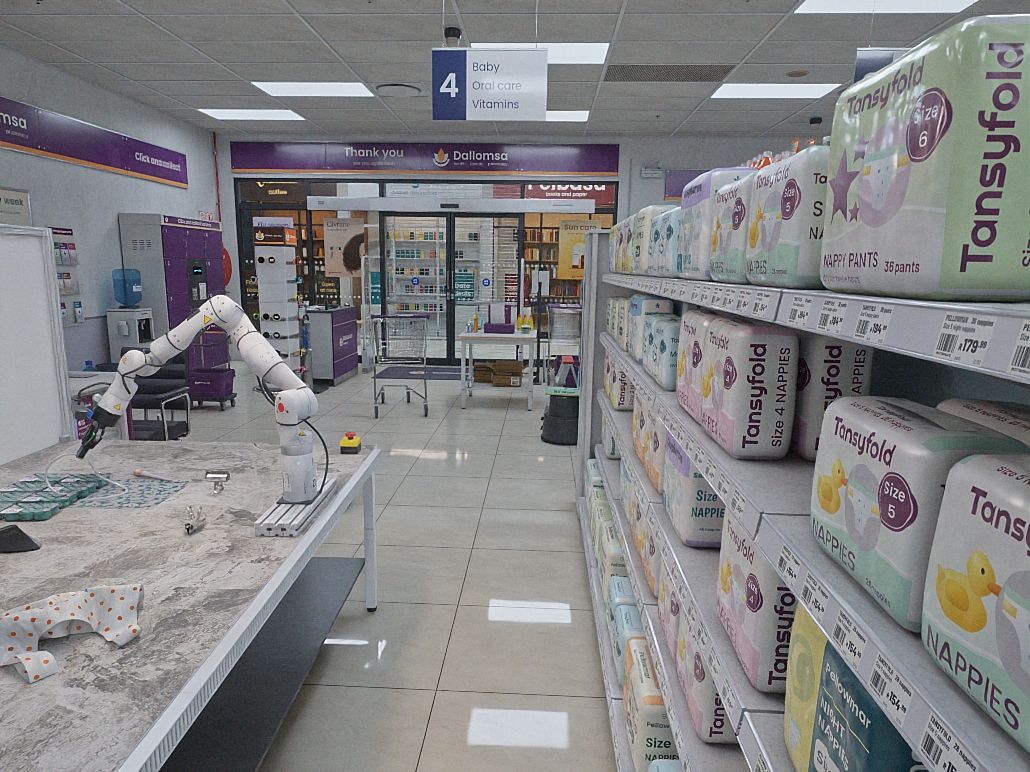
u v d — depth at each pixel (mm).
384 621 2775
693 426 1458
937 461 589
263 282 4190
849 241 733
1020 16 551
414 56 5875
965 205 570
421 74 6418
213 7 4816
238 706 1879
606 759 2015
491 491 4403
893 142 648
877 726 663
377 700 2271
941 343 519
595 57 5800
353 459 2551
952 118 565
